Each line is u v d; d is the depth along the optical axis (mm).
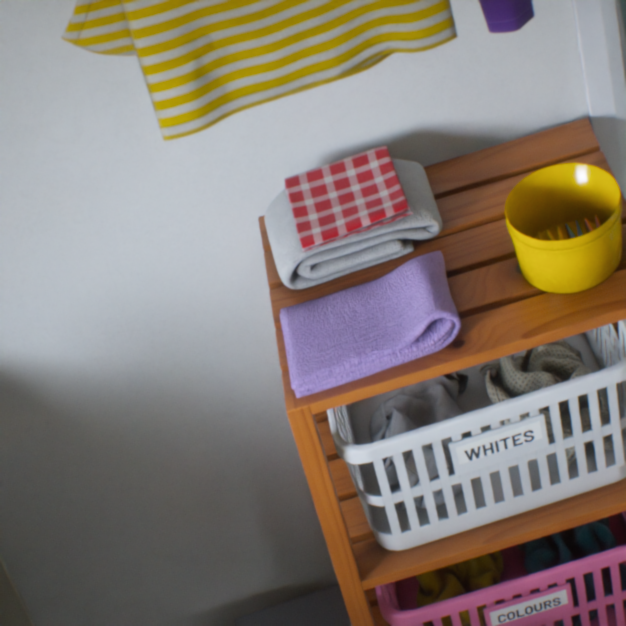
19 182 2147
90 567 2568
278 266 2056
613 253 1900
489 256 2004
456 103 2167
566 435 2074
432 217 2036
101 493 2481
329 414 2017
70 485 2463
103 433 2413
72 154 2134
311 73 1600
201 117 1597
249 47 1577
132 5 1535
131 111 2109
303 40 1578
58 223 2192
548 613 2174
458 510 2110
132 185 2174
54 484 2458
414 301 1918
